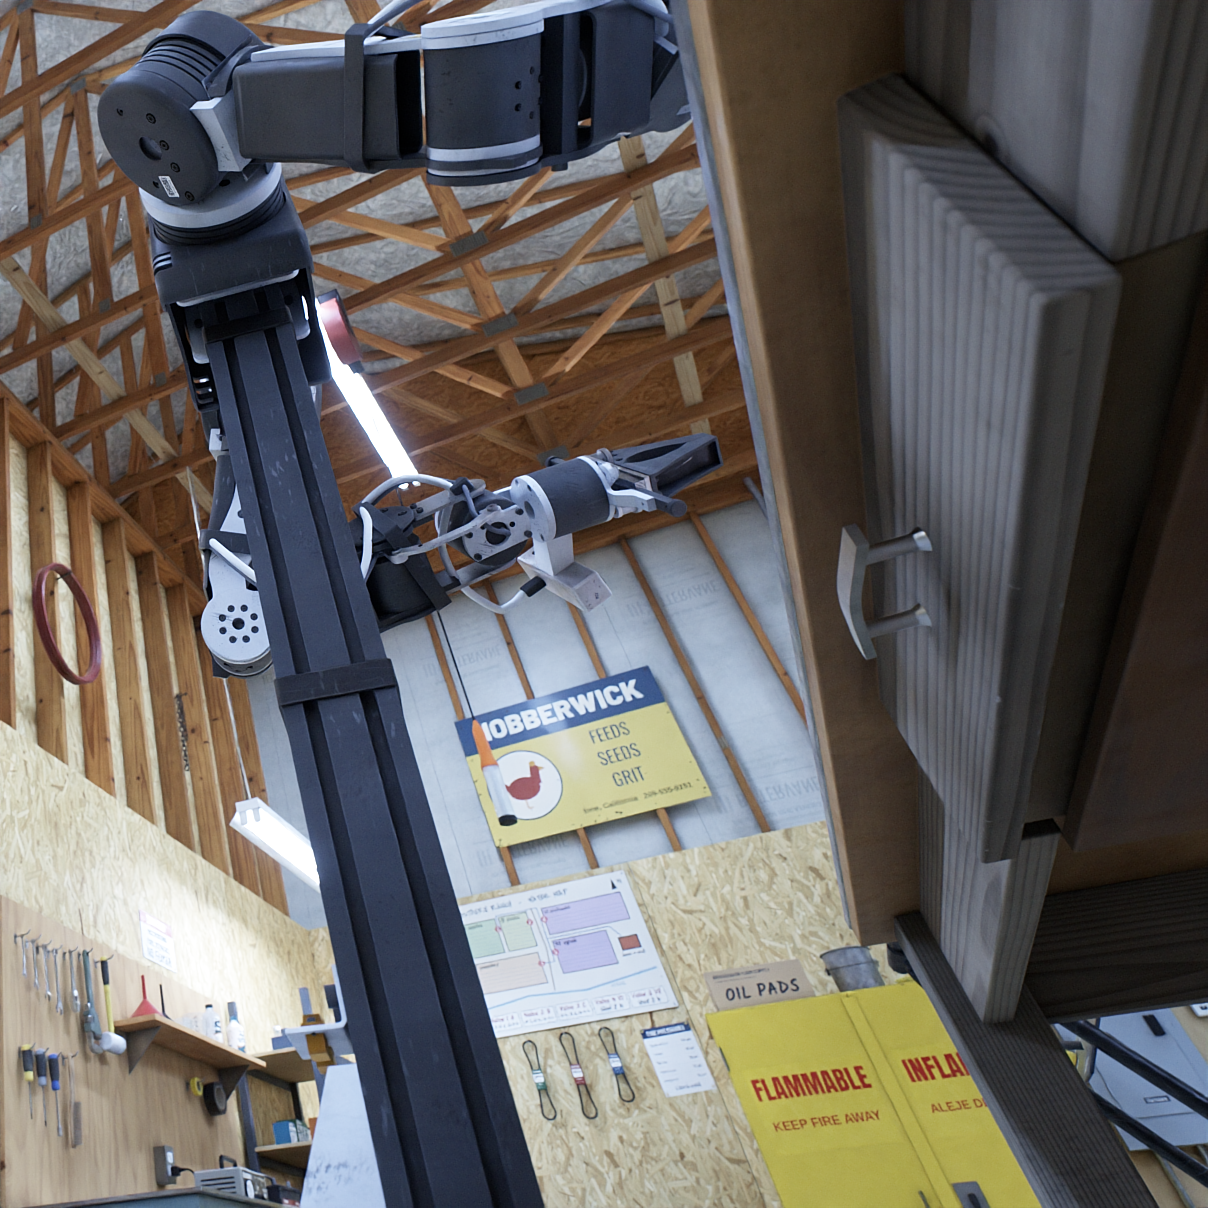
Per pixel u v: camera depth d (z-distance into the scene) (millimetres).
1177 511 364
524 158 555
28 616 4999
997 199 319
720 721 5726
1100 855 944
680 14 365
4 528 4878
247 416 729
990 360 341
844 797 827
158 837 4949
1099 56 264
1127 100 261
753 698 5703
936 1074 4173
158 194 766
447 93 560
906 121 348
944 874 857
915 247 358
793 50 354
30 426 5597
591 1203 4857
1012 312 314
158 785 5528
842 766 784
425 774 6404
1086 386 321
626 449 900
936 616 511
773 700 5648
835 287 433
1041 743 543
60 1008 3626
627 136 612
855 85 365
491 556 859
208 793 5828
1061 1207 894
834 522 555
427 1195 438
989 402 355
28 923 3727
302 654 606
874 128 354
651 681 5943
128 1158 3698
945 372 379
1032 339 310
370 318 7732
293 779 6831
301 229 751
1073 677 490
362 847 522
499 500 851
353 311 5169
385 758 554
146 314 5965
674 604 6181
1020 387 330
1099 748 512
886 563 553
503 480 6248
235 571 876
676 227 6411
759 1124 4365
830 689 693
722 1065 4879
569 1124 5056
